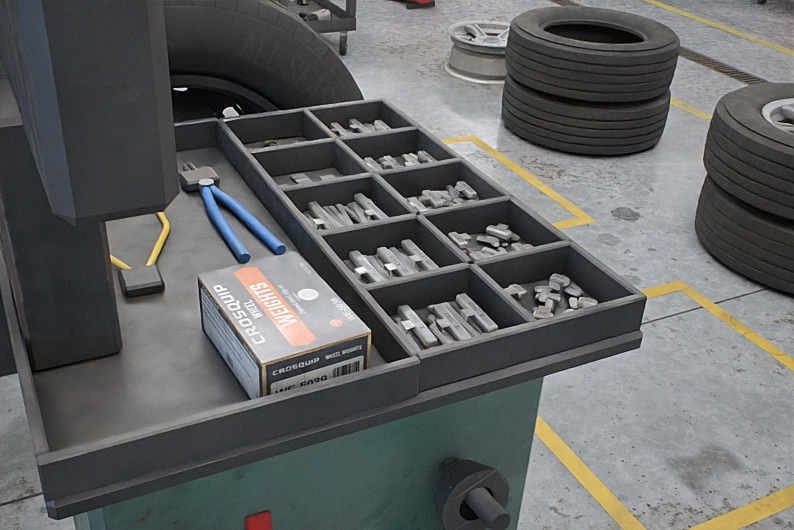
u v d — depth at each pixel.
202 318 0.817
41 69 0.491
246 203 1.059
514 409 0.924
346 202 1.056
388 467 0.878
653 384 2.225
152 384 0.756
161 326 0.830
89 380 0.756
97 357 0.785
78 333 0.758
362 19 5.071
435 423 0.877
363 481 0.871
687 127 3.812
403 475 0.894
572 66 3.274
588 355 0.838
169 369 0.775
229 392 0.751
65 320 0.747
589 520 1.817
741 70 4.569
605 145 3.436
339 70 1.334
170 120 0.544
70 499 0.643
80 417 0.715
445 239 0.922
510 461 0.966
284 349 0.705
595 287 0.902
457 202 1.046
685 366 2.298
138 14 0.495
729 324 2.480
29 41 0.484
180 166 1.141
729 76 4.471
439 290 0.875
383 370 0.724
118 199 0.544
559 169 3.359
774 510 1.866
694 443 2.039
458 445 0.911
